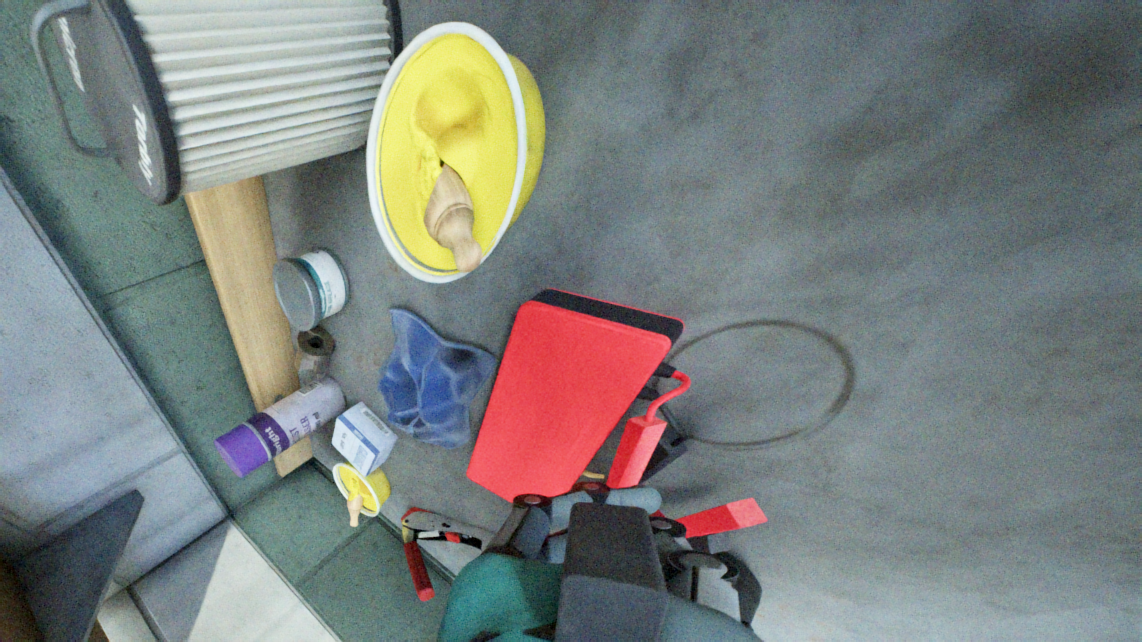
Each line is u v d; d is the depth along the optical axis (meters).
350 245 0.349
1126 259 0.116
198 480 0.615
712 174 0.166
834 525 0.209
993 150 0.120
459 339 0.323
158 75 0.160
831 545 0.216
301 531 0.713
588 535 0.068
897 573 0.202
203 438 0.567
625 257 0.206
